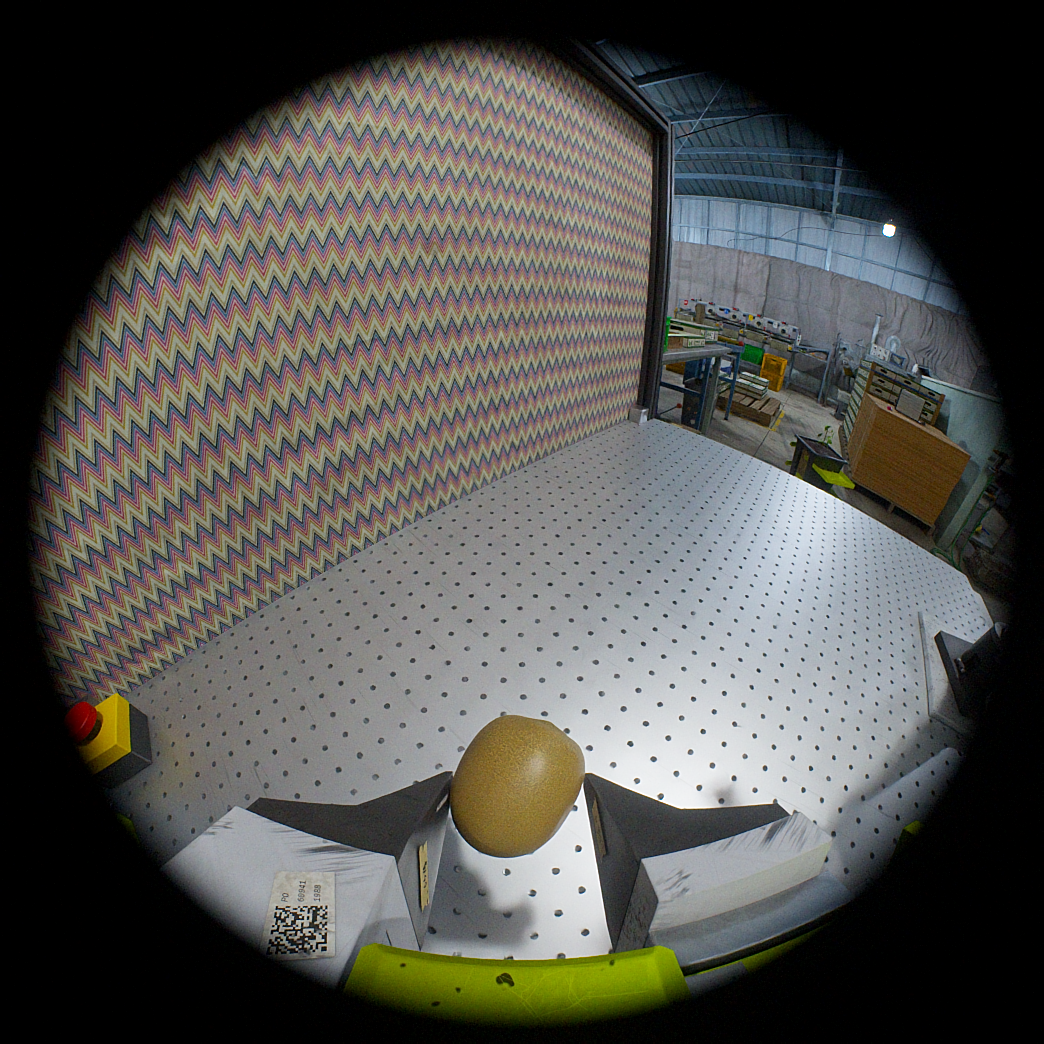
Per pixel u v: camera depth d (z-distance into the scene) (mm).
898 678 253
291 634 341
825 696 264
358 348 332
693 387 2667
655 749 256
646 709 288
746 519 525
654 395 833
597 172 403
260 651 317
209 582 297
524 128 280
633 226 536
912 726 201
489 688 310
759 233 4860
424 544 472
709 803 207
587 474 624
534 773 79
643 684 310
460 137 246
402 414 417
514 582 420
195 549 273
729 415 3384
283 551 366
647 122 374
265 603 368
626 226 523
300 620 359
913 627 307
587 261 506
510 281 427
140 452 193
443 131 229
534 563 446
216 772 196
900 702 228
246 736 235
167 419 205
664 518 523
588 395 689
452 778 98
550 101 267
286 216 194
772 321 4826
